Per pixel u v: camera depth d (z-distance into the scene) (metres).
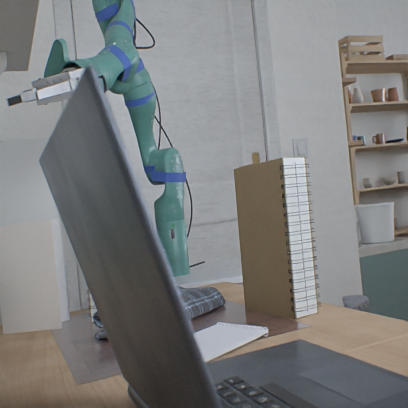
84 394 0.585
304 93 2.598
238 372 0.537
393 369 0.535
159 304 0.269
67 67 1.078
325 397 0.443
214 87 2.414
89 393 0.586
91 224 0.372
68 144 0.338
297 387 0.474
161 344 0.302
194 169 2.357
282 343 0.622
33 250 0.976
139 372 0.427
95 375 0.648
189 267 1.564
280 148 2.515
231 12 2.464
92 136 0.267
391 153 5.060
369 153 4.957
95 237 0.377
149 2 2.310
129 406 0.530
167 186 1.515
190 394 0.281
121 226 0.283
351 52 4.513
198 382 0.254
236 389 0.489
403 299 2.857
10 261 0.988
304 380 0.489
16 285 0.986
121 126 2.237
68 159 0.359
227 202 2.410
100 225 0.340
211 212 2.377
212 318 0.886
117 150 0.238
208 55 2.409
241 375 0.527
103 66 1.098
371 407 0.411
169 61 2.334
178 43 2.354
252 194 0.881
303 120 2.588
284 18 2.572
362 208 2.919
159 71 2.314
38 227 0.973
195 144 2.364
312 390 0.462
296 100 2.578
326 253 2.605
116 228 0.297
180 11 2.365
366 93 4.976
